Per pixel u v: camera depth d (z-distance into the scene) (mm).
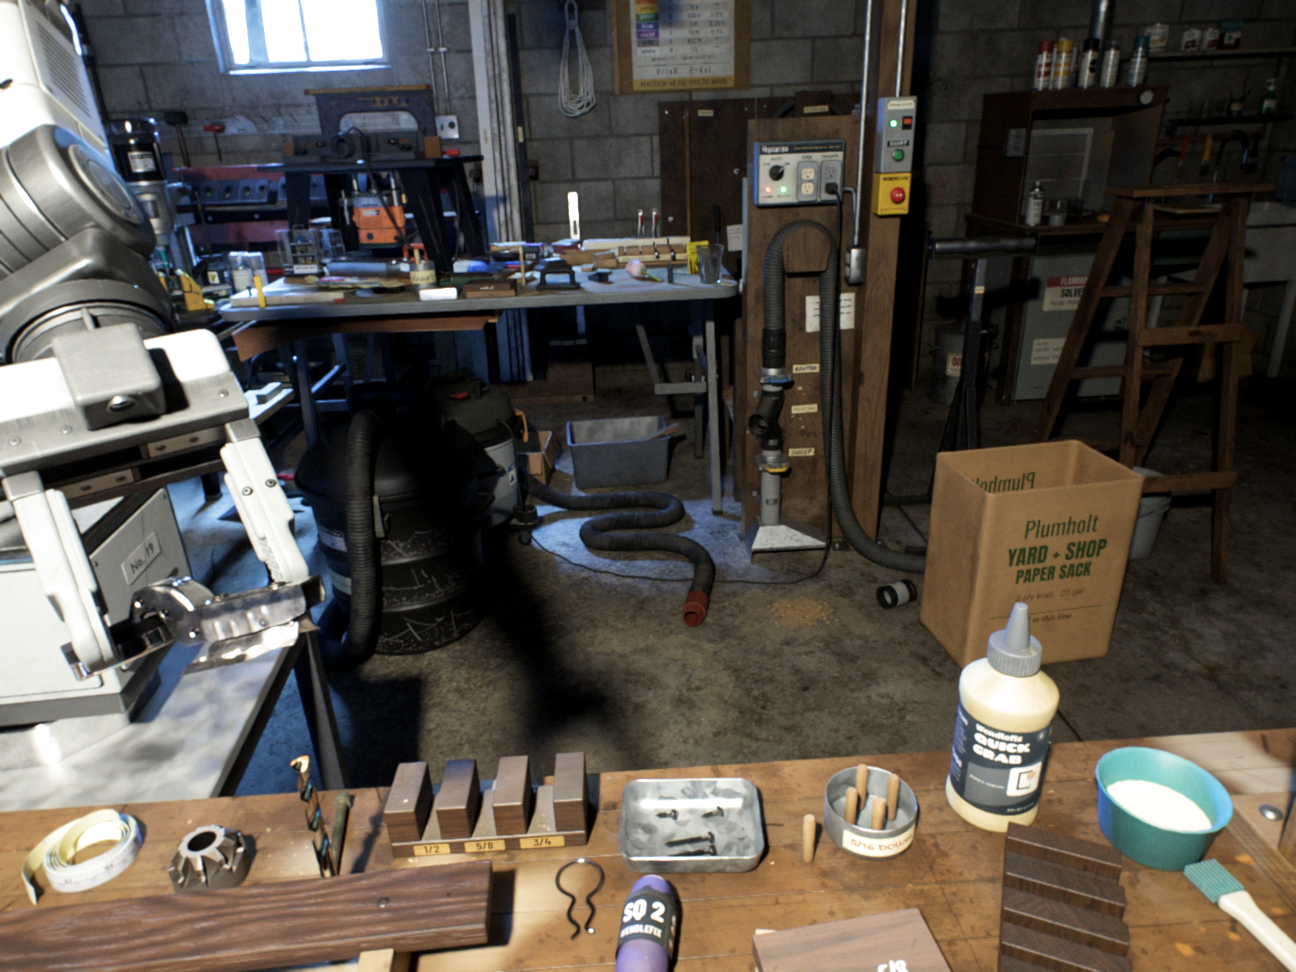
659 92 4171
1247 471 3344
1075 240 4333
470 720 2115
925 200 4446
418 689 2242
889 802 608
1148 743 684
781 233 2446
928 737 1992
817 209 2491
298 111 4135
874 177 2367
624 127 4235
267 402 3222
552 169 4296
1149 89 3767
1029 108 3798
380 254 3205
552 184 4324
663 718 2093
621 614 2547
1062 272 3922
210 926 499
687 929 543
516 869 592
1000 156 4103
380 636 2352
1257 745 677
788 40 4116
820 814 628
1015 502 2020
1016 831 580
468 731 2077
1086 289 2601
